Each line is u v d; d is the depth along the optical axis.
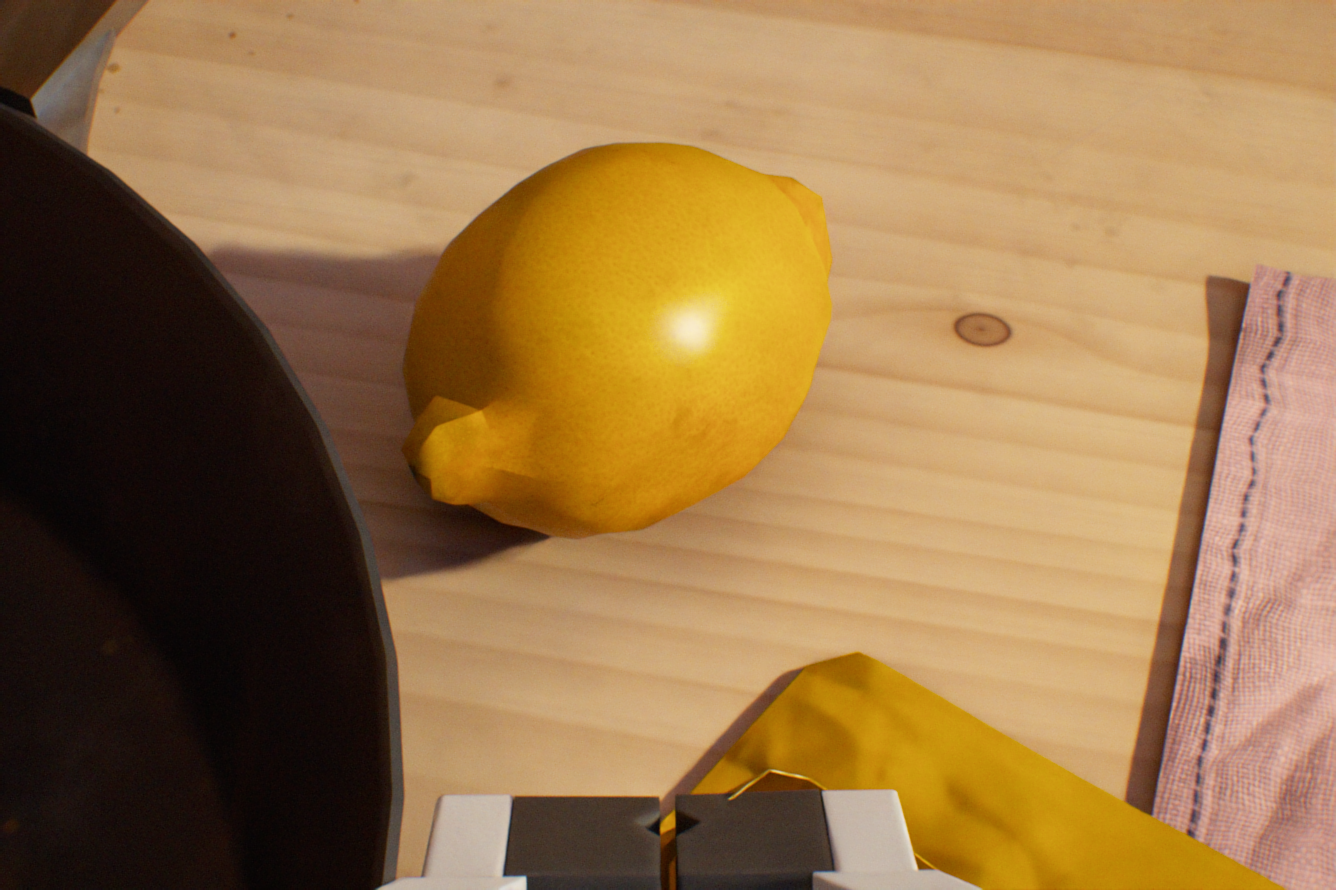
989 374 0.395
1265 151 0.427
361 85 0.433
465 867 0.165
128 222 0.330
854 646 0.362
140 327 0.334
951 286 0.406
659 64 0.438
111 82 0.433
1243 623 0.363
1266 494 0.378
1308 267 0.410
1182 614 0.367
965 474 0.382
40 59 0.353
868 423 0.388
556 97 0.432
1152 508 0.379
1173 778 0.346
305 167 0.421
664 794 0.346
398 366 0.394
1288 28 0.446
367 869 0.272
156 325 0.332
